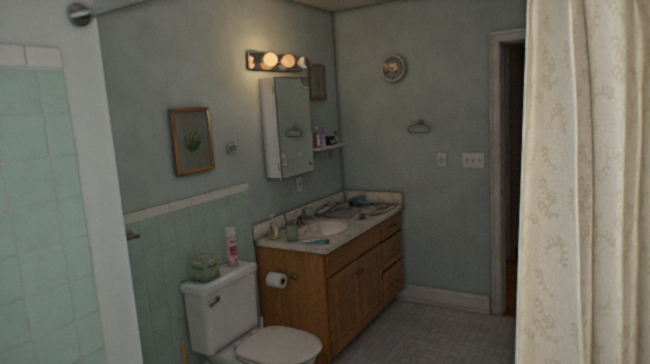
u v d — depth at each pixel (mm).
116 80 2196
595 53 625
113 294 1348
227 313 2594
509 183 4599
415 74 3619
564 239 689
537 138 760
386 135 3827
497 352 3070
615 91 599
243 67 2958
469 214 3584
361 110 3905
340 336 2994
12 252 1107
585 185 737
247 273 2710
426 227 3782
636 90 695
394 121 3771
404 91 3687
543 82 731
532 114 768
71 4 1214
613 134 609
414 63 3608
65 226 1215
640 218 694
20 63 1113
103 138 1309
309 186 3651
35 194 1149
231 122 2875
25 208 1130
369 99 3851
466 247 3640
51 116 1178
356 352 3186
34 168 1146
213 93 2738
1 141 1082
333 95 3938
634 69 685
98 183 1300
